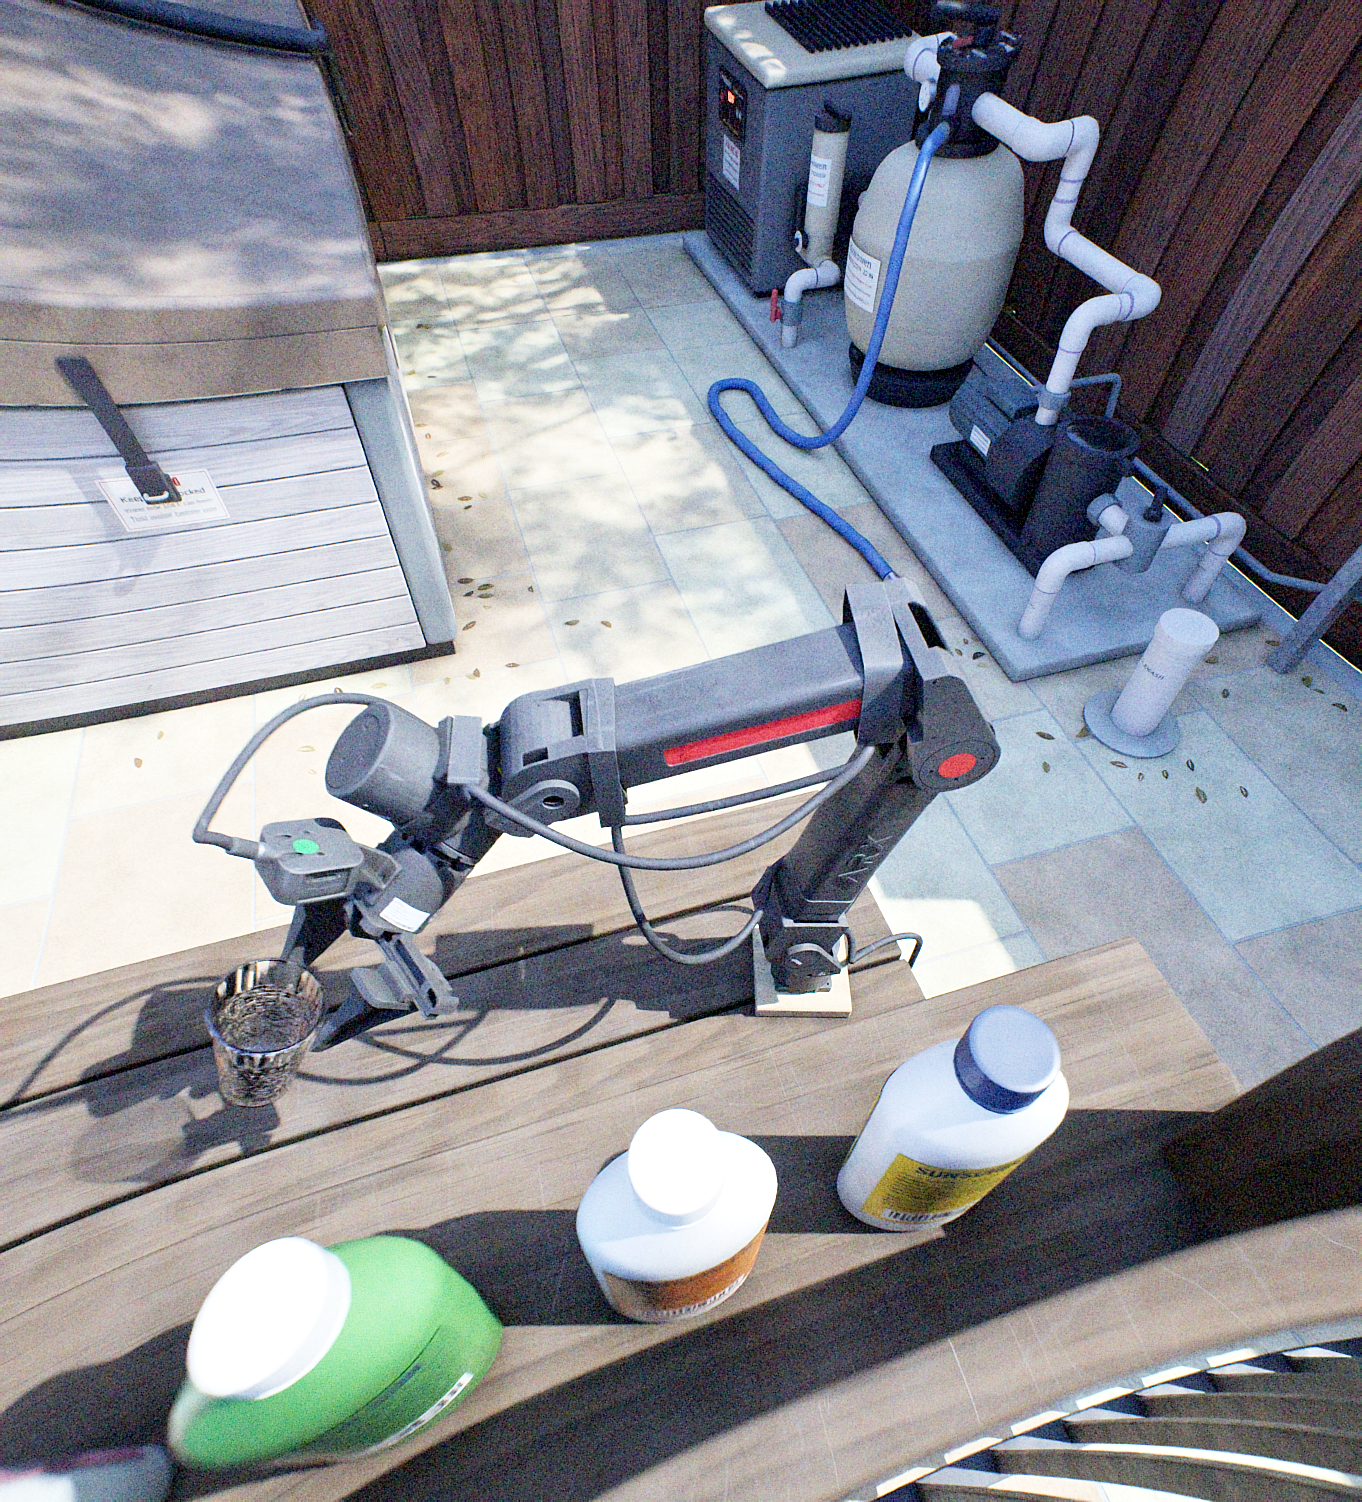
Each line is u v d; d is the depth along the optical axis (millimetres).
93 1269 705
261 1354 222
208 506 1880
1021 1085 264
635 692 524
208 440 1781
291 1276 231
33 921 1888
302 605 2133
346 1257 256
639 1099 426
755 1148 290
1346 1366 1230
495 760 547
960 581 2553
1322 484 2421
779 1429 222
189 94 2083
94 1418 360
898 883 1965
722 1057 805
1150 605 2494
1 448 1709
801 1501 216
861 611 514
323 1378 243
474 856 557
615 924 890
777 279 3669
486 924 889
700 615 2534
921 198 2660
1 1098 784
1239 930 1902
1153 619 2456
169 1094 780
